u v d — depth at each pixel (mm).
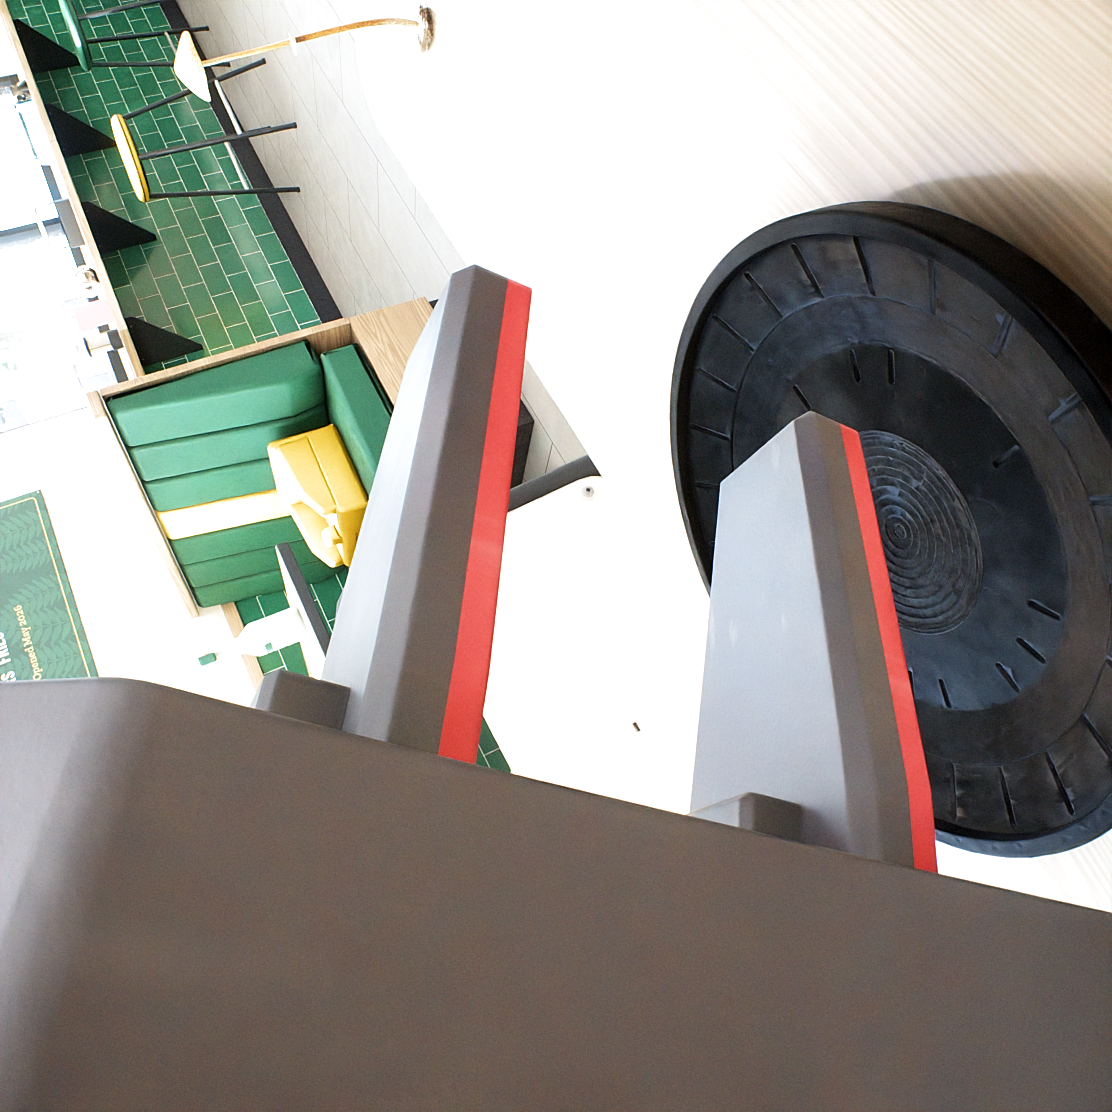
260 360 2372
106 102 4505
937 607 204
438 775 54
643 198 263
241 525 2881
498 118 327
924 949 64
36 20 4754
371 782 52
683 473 263
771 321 212
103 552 3323
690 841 60
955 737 210
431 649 70
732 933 58
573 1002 52
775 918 60
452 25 332
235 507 2763
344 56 2748
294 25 3105
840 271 184
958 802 209
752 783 99
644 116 248
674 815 60
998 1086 62
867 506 108
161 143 4411
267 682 73
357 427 2310
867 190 188
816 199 202
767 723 100
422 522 77
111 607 3225
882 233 163
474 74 331
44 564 3260
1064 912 72
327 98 3063
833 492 106
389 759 53
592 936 54
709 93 220
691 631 596
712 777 106
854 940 62
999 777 197
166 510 2664
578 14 258
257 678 3162
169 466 2487
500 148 334
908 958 63
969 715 206
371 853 50
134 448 2387
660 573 615
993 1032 64
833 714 90
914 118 171
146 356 3703
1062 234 153
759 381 229
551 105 290
